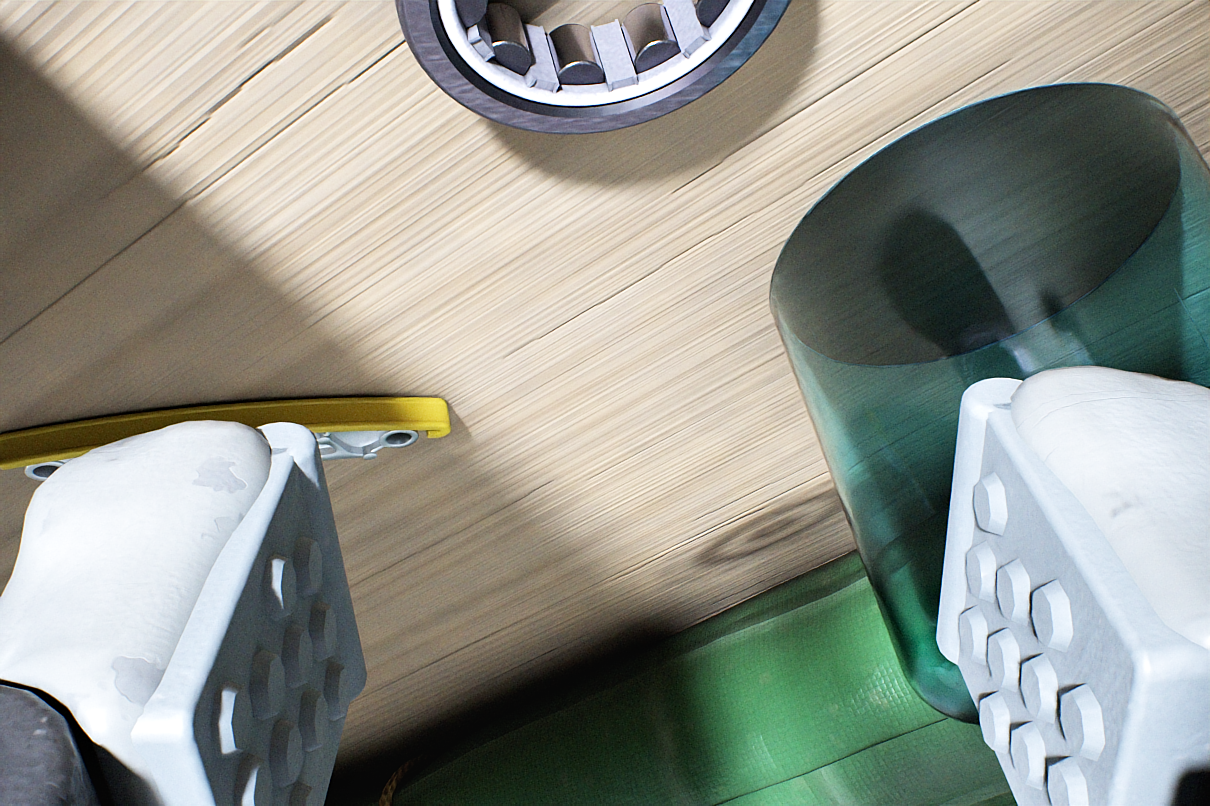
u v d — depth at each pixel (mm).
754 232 310
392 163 262
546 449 380
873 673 441
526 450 377
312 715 60
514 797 511
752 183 293
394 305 303
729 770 467
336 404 329
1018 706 59
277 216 268
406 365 325
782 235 313
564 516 421
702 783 471
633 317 330
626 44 237
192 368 306
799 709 455
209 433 61
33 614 51
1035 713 55
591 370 347
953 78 278
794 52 260
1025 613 57
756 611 498
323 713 61
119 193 252
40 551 55
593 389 356
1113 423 56
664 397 369
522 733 527
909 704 436
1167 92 299
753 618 495
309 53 232
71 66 223
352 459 359
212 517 55
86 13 215
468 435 362
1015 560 58
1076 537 52
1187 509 51
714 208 298
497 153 266
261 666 53
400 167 263
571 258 302
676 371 358
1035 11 266
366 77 240
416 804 546
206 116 240
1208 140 319
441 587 448
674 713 485
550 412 362
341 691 65
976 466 62
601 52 236
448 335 318
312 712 60
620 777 488
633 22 234
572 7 237
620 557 461
